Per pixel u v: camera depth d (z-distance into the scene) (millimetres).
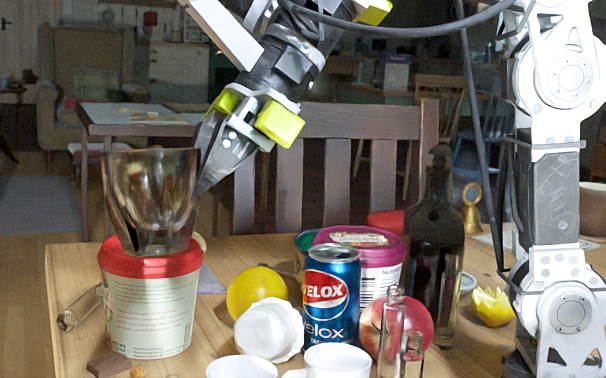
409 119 1389
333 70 8074
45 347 2421
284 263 1086
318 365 678
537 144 577
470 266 1134
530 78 568
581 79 554
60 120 5150
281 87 561
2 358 2323
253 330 713
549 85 556
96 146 4840
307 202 4793
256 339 712
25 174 5067
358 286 753
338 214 1366
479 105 5487
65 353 745
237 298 805
